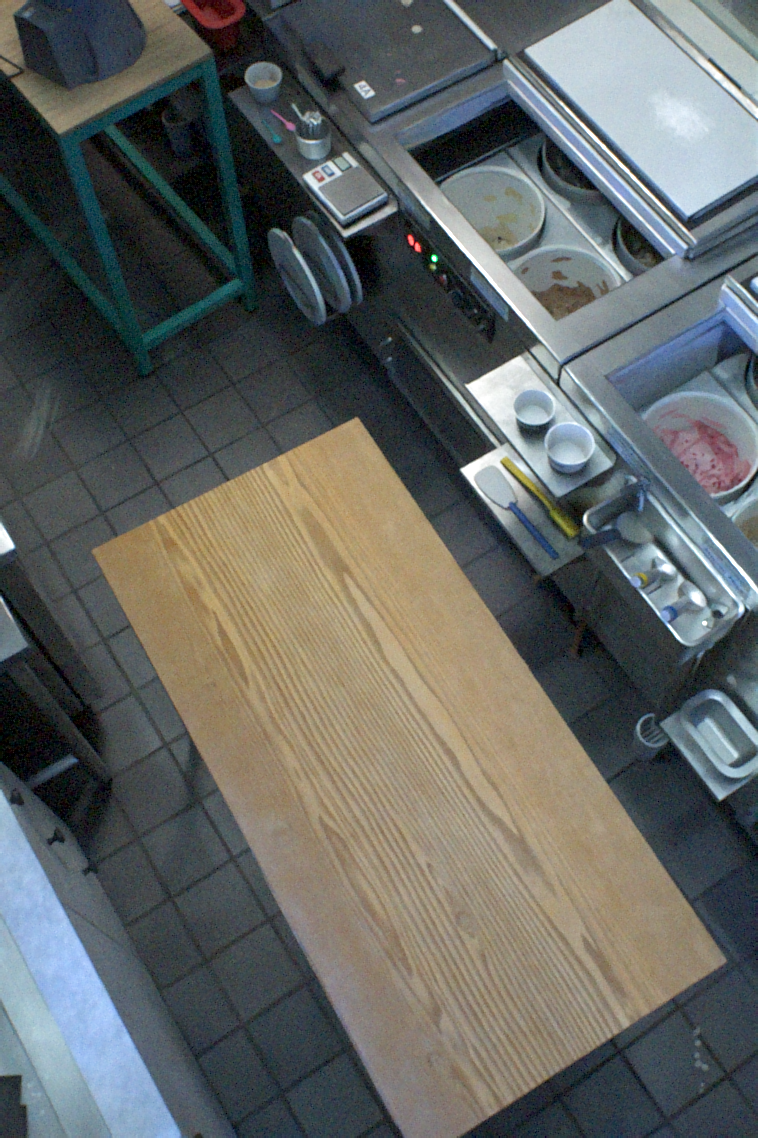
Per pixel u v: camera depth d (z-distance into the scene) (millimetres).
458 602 1963
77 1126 1701
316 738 1868
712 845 2772
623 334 2321
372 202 2565
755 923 2697
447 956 1728
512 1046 1675
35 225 3406
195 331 3411
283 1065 2585
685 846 2772
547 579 3066
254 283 3331
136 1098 1718
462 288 2495
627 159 2425
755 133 2413
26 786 2392
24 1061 1865
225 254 3352
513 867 1780
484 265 2397
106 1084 1726
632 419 2239
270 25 2693
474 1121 1636
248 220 3581
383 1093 1653
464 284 2476
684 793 2825
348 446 2092
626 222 2715
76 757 2625
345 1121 2537
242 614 1959
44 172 3671
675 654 2182
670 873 2748
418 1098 1649
